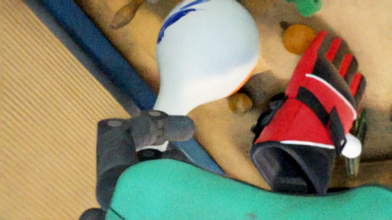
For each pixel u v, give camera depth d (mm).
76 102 561
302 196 155
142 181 174
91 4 828
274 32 676
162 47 592
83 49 858
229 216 152
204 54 559
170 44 578
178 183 166
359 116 692
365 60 638
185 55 561
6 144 486
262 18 667
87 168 554
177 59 565
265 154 486
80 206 537
